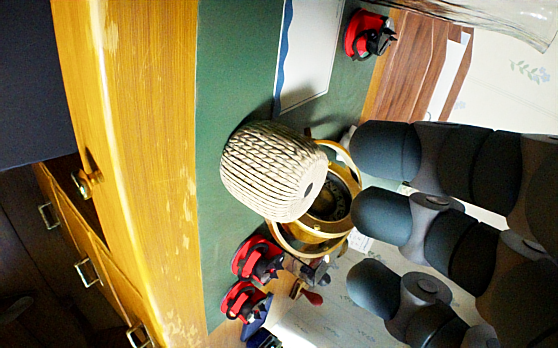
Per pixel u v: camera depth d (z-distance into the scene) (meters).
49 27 0.307
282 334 1.521
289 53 0.261
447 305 0.113
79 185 0.226
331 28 0.297
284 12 0.227
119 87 0.151
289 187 0.223
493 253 0.088
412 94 0.494
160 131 0.191
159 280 0.263
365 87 0.467
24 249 0.808
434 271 0.810
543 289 0.062
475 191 0.083
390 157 0.108
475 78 0.559
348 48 0.336
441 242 0.106
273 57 0.248
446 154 0.091
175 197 0.233
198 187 0.250
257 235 0.378
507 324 0.065
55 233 0.892
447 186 0.094
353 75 0.405
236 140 0.241
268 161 0.224
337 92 0.388
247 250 0.360
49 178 0.520
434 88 0.498
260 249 0.386
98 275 0.574
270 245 0.388
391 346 1.051
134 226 0.209
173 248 0.260
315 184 0.255
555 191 0.050
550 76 0.466
